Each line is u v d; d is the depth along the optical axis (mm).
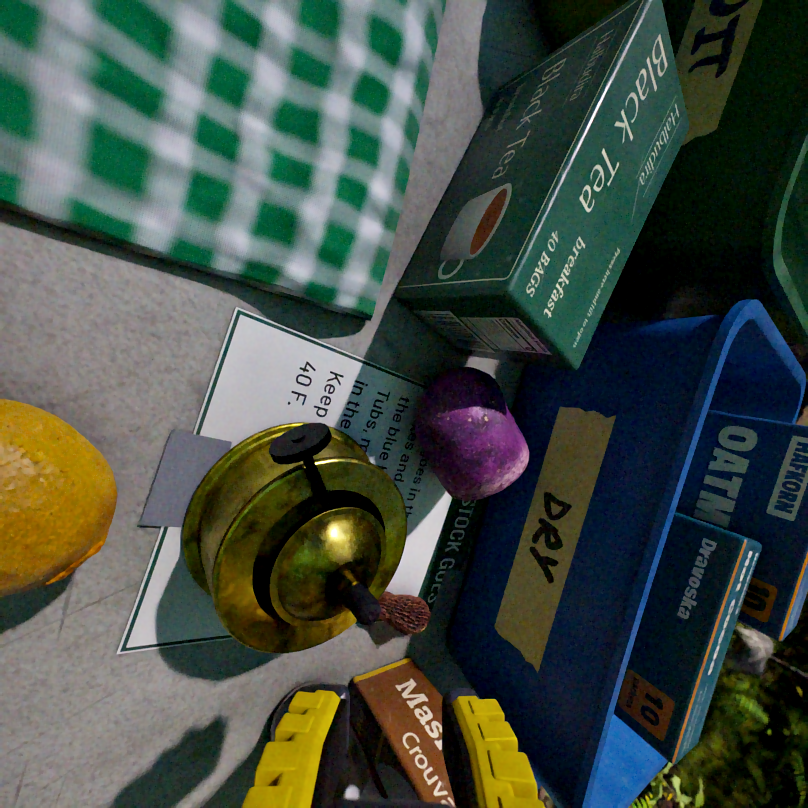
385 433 209
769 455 231
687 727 192
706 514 249
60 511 102
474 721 125
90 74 114
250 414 165
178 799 185
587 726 190
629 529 190
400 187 167
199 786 190
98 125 117
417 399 217
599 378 217
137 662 161
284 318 166
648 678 205
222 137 133
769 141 183
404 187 172
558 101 159
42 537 100
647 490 186
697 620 197
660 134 169
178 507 156
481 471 187
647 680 205
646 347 199
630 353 205
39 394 126
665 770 2252
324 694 136
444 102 189
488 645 246
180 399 149
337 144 145
